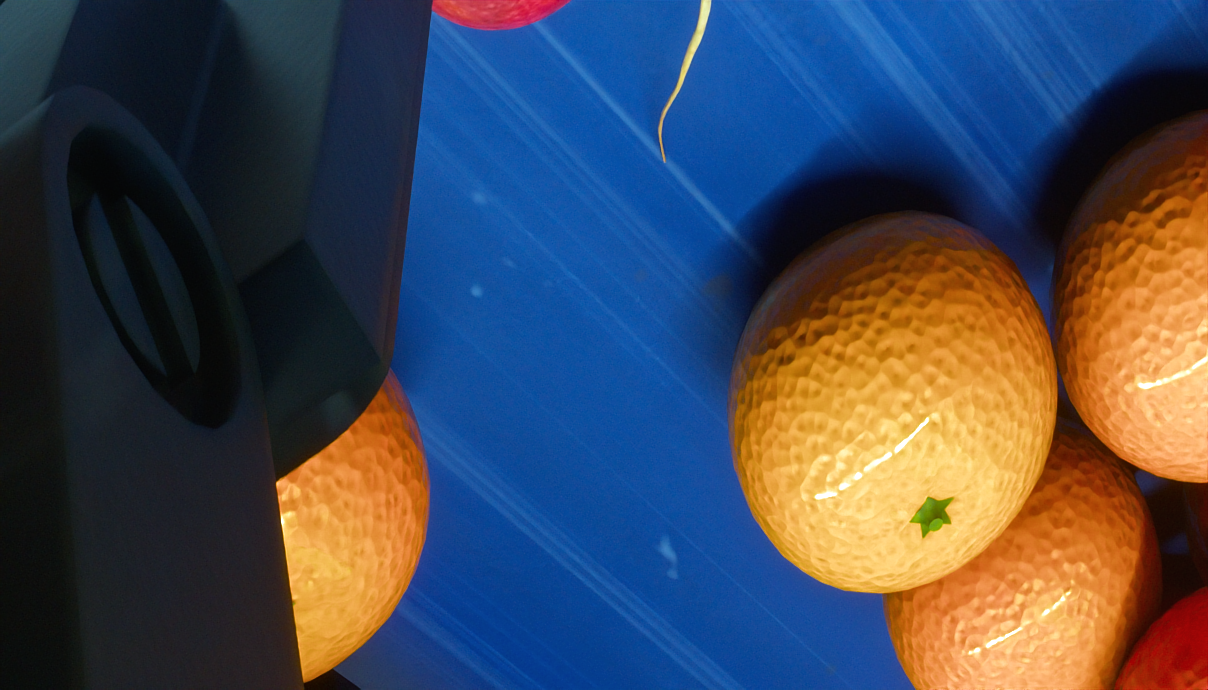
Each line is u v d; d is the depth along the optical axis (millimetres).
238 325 87
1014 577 446
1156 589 459
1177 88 440
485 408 442
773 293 422
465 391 439
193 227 87
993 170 440
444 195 412
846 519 413
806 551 422
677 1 401
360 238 94
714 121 418
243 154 99
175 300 85
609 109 410
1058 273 434
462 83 400
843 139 427
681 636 491
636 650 490
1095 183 431
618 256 429
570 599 477
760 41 410
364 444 389
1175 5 429
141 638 72
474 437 446
